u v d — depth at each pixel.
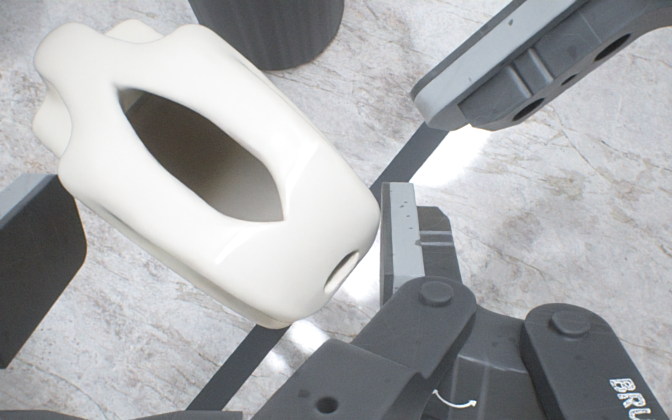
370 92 0.367
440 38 0.373
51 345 0.344
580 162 0.365
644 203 0.362
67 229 0.130
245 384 0.343
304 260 0.110
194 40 0.115
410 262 0.100
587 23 0.097
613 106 0.370
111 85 0.116
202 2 0.306
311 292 0.113
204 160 0.186
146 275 0.350
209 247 0.106
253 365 0.345
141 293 0.349
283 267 0.108
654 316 0.354
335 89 0.367
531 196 0.361
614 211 0.361
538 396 0.086
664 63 0.374
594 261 0.357
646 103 0.370
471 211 0.359
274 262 0.107
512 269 0.355
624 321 0.353
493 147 0.365
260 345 0.346
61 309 0.346
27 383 0.341
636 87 0.372
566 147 0.366
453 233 0.357
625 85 0.372
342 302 0.351
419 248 0.104
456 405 0.092
